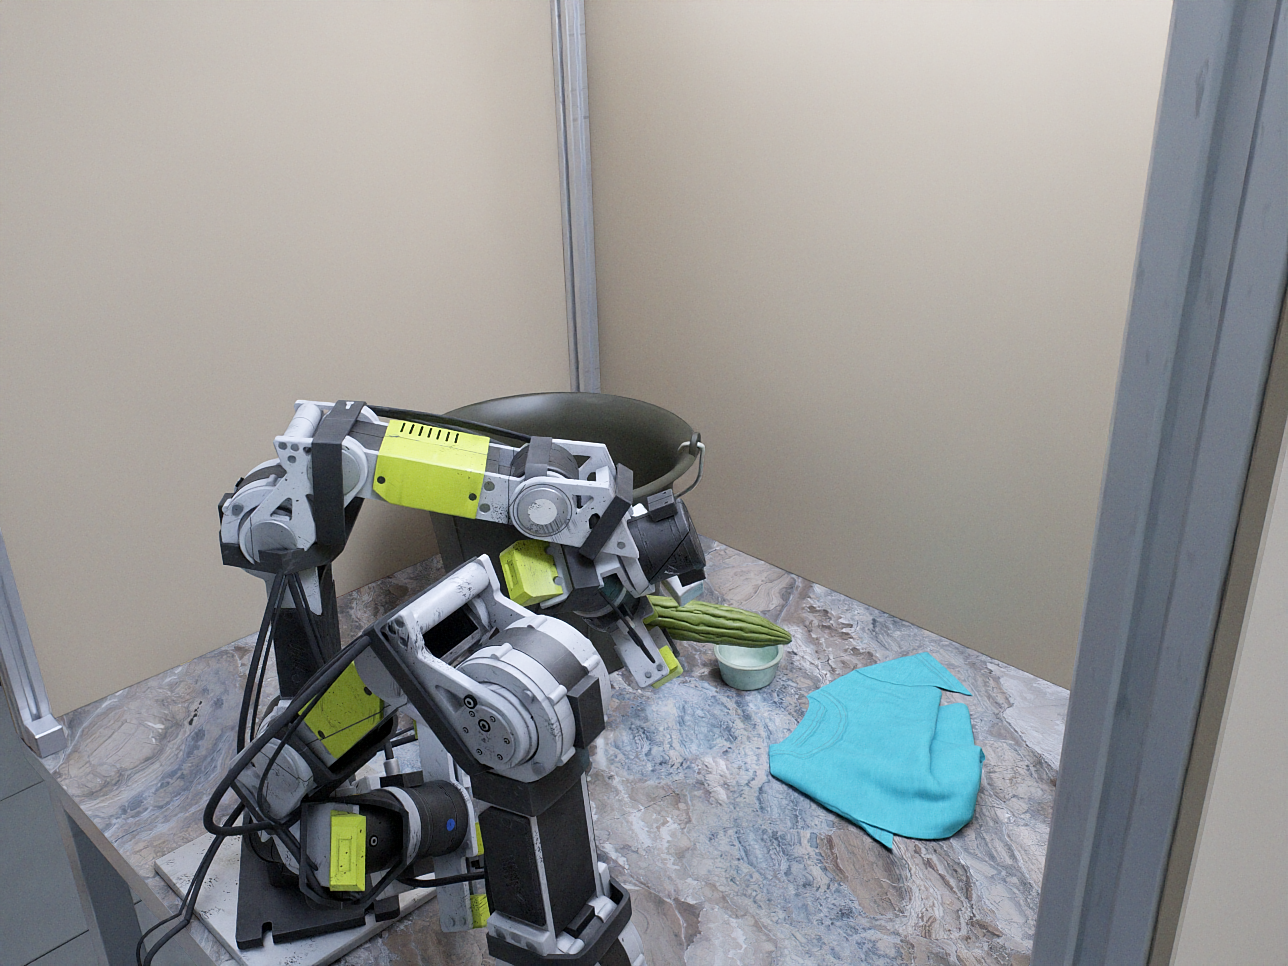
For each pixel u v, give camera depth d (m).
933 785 1.074
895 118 1.187
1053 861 0.310
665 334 1.521
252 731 0.897
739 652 1.310
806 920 0.973
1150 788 0.282
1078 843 0.302
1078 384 1.136
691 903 0.993
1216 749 0.267
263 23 1.200
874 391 1.312
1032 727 1.198
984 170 1.136
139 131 1.144
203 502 1.302
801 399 1.392
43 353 1.140
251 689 0.869
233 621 1.371
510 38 1.415
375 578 1.500
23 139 1.075
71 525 1.206
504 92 1.430
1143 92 1.010
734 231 1.384
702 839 1.062
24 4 1.045
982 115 1.120
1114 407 0.259
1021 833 1.059
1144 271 0.244
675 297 1.487
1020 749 1.166
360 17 1.272
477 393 1.532
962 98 1.129
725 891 1.005
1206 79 0.225
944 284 1.206
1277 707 0.294
